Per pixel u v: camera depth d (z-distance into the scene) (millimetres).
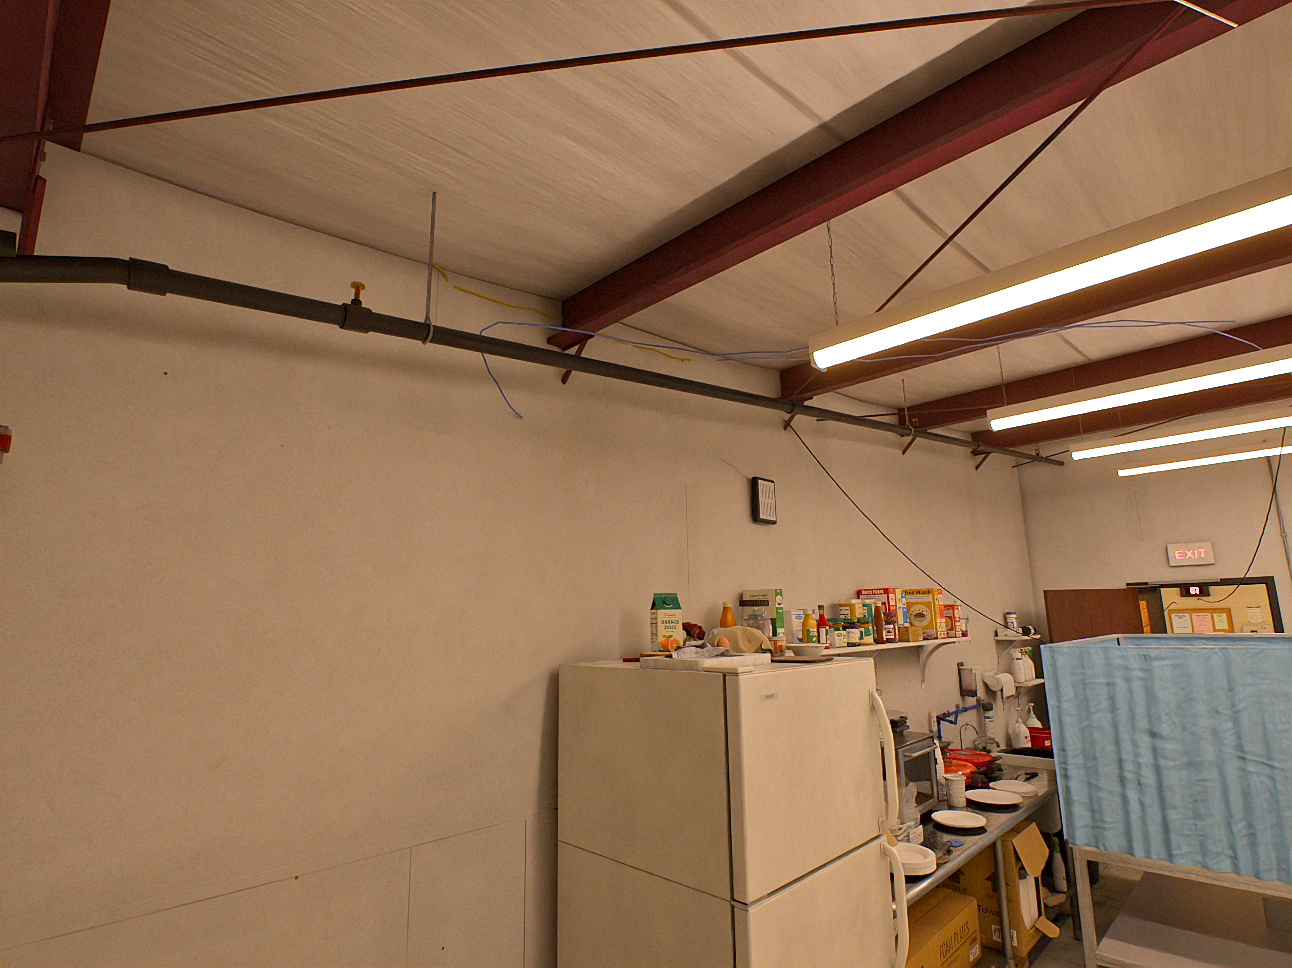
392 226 1910
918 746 3091
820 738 1930
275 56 1295
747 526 3214
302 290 1863
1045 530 6437
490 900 1986
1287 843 2638
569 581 2387
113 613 1457
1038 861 3082
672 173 1781
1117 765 3096
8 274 1103
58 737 1360
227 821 1548
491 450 2235
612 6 1237
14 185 1351
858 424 3332
